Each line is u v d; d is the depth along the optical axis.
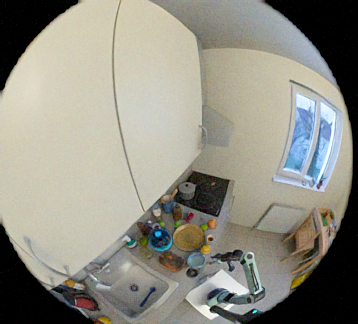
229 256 0.315
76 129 0.132
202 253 0.597
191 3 0.150
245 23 0.206
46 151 0.093
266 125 0.834
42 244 0.056
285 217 0.874
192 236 0.735
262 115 0.820
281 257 0.621
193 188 1.095
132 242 0.633
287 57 0.313
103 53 0.117
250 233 1.296
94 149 0.168
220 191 1.150
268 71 0.568
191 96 0.439
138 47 0.169
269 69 0.549
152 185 0.335
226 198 1.054
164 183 0.393
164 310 0.194
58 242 0.093
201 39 0.587
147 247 0.668
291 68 0.365
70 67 0.083
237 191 1.319
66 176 0.128
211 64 0.854
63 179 0.123
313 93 0.318
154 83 0.250
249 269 0.202
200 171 1.523
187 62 0.355
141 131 0.257
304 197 0.695
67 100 0.104
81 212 0.153
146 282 0.481
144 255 0.583
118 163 0.219
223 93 0.951
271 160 0.923
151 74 0.232
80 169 0.150
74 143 0.134
